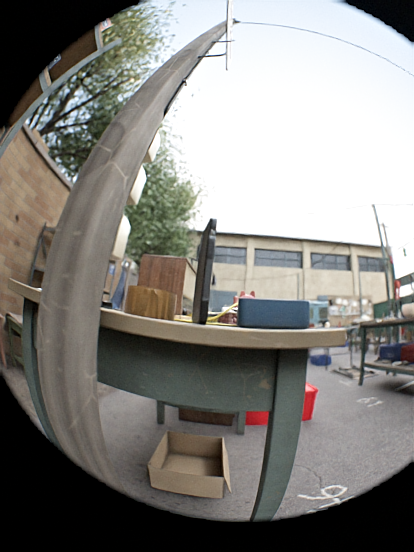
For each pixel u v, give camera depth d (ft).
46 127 9.380
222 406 0.813
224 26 1.935
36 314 0.869
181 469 1.727
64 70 1.091
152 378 0.840
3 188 2.458
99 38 0.878
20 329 2.512
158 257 3.097
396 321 4.980
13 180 2.854
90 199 0.623
